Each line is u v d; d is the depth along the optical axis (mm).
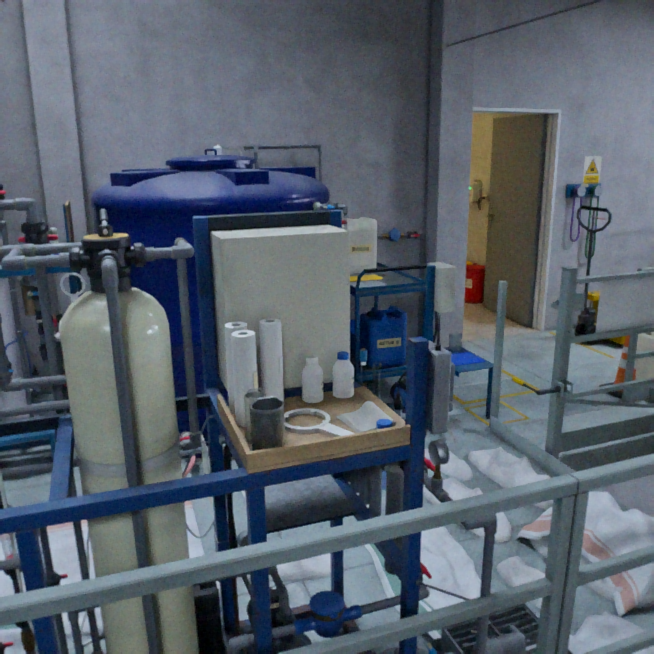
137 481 1461
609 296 3414
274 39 4499
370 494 1997
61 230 4187
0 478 1623
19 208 1625
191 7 4257
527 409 4229
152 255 1499
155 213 3241
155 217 3248
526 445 3581
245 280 1729
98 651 2038
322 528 2931
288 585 2544
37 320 3553
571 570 1616
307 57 4612
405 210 5204
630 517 2479
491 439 3803
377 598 2463
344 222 4700
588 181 5759
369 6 4668
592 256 5930
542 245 5864
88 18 4062
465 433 3889
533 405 4293
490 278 6756
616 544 2429
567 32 5293
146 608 1552
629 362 4212
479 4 4959
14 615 1129
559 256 5868
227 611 2196
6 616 1124
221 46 4389
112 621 1635
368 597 2469
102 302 1434
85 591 1168
